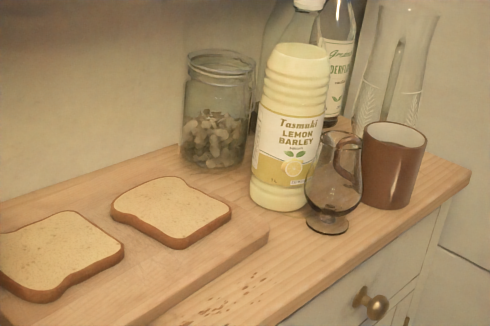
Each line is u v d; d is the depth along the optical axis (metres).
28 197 0.728
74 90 0.734
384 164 0.773
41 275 0.557
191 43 0.854
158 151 0.875
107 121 0.793
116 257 0.599
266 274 0.652
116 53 0.761
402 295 0.977
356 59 1.155
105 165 0.821
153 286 0.582
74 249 0.597
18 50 0.658
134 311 0.548
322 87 0.702
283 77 0.689
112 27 0.740
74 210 0.680
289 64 0.683
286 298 0.621
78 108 0.750
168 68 0.839
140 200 0.691
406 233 0.868
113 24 0.740
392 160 0.768
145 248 0.634
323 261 0.686
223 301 0.605
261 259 0.675
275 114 0.708
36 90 0.695
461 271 1.127
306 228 0.742
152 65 0.814
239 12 0.905
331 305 0.757
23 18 0.648
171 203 0.694
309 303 0.702
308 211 0.778
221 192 0.794
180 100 0.883
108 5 0.723
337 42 0.949
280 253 0.689
